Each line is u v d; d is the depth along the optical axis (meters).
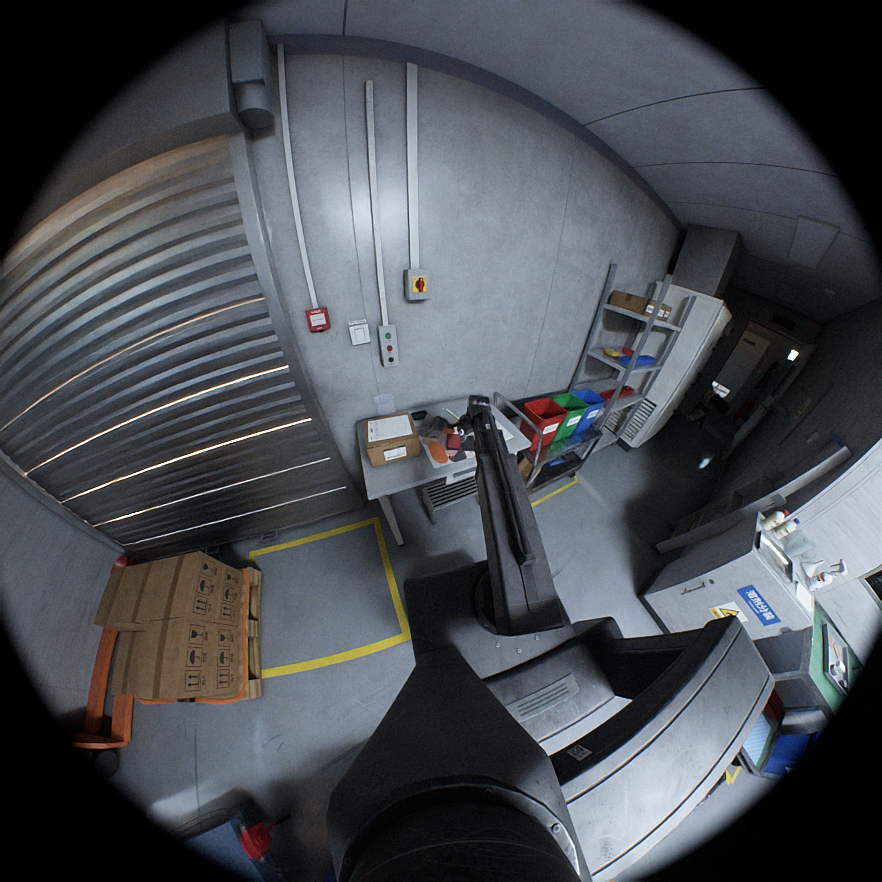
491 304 1.045
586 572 1.231
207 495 0.954
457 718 0.062
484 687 0.098
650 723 0.073
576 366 1.687
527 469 1.583
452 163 0.535
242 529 1.243
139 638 0.427
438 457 0.993
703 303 1.025
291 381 0.857
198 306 0.497
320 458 1.188
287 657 0.809
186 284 0.432
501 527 0.364
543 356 1.453
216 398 0.719
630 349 1.645
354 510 1.593
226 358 0.659
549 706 0.225
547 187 0.677
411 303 0.897
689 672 0.096
